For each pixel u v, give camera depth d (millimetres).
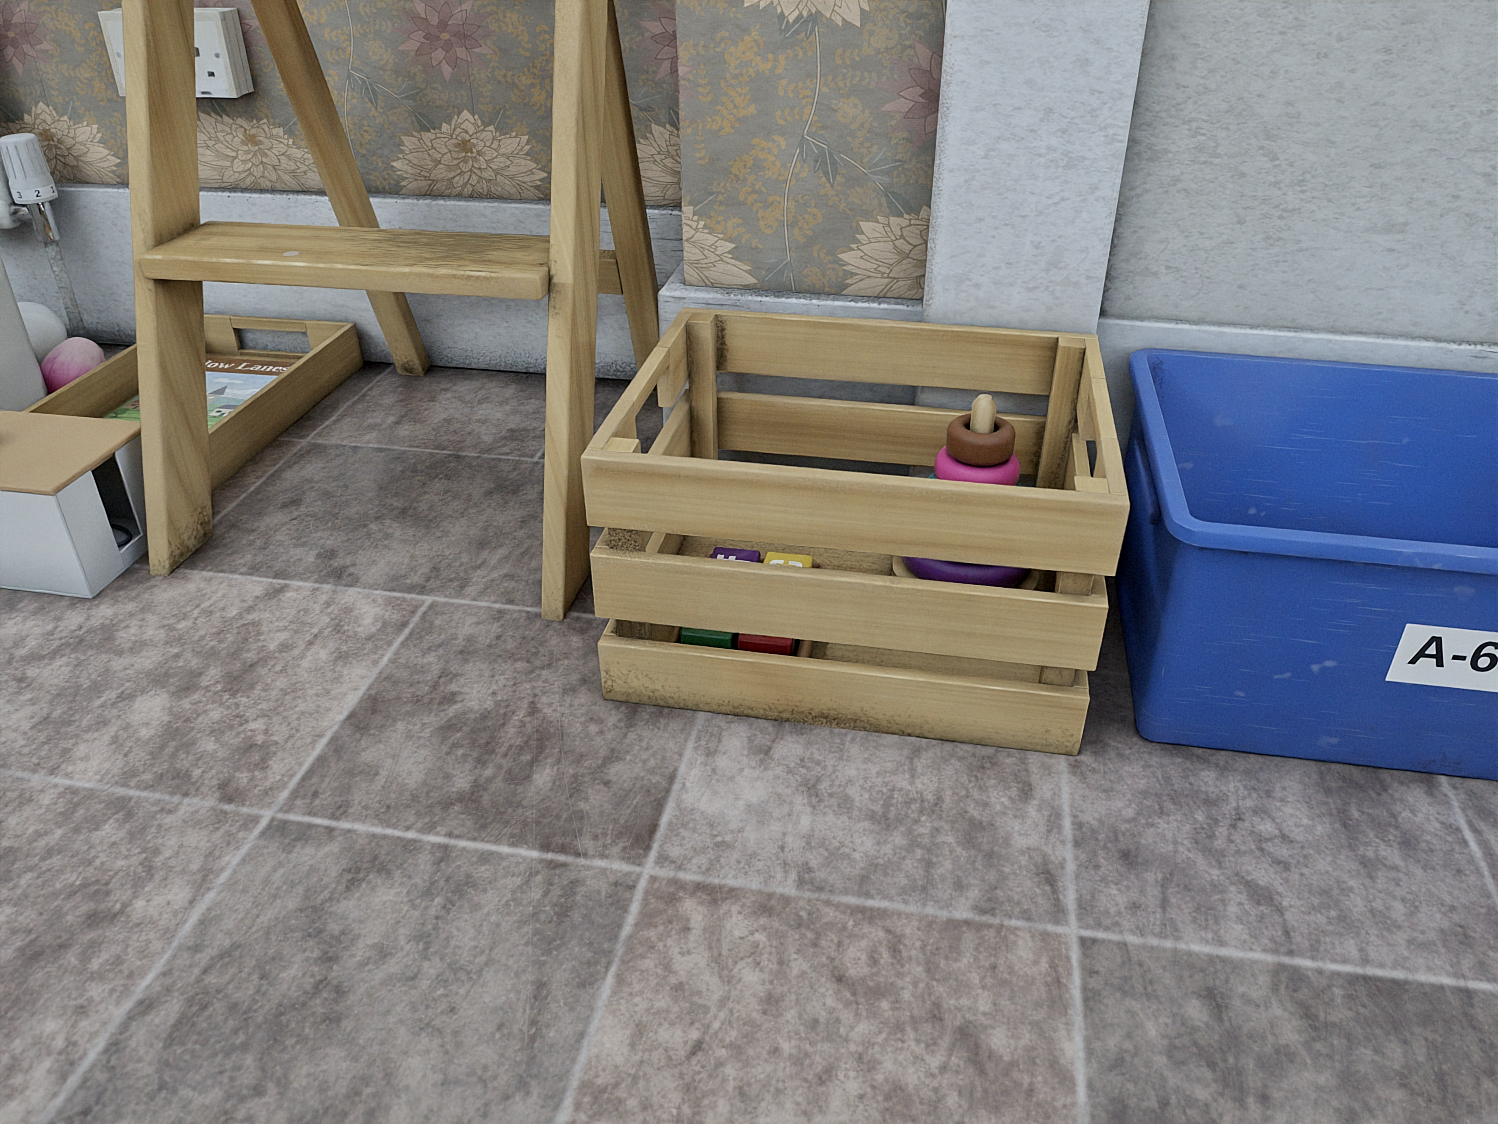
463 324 1322
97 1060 585
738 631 777
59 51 1255
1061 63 808
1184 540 694
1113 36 792
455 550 1010
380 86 1210
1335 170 844
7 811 738
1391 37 791
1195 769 769
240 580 971
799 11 866
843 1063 585
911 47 865
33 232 1364
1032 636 734
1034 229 874
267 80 1229
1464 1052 584
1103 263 878
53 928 657
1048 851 707
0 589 961
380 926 660
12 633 907
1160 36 819
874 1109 563
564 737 800
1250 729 768
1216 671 748
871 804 743
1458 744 743
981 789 754
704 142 934
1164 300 921
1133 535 887
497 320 1311
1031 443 951
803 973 632
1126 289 922
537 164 1224
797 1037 598
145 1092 570
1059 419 914
